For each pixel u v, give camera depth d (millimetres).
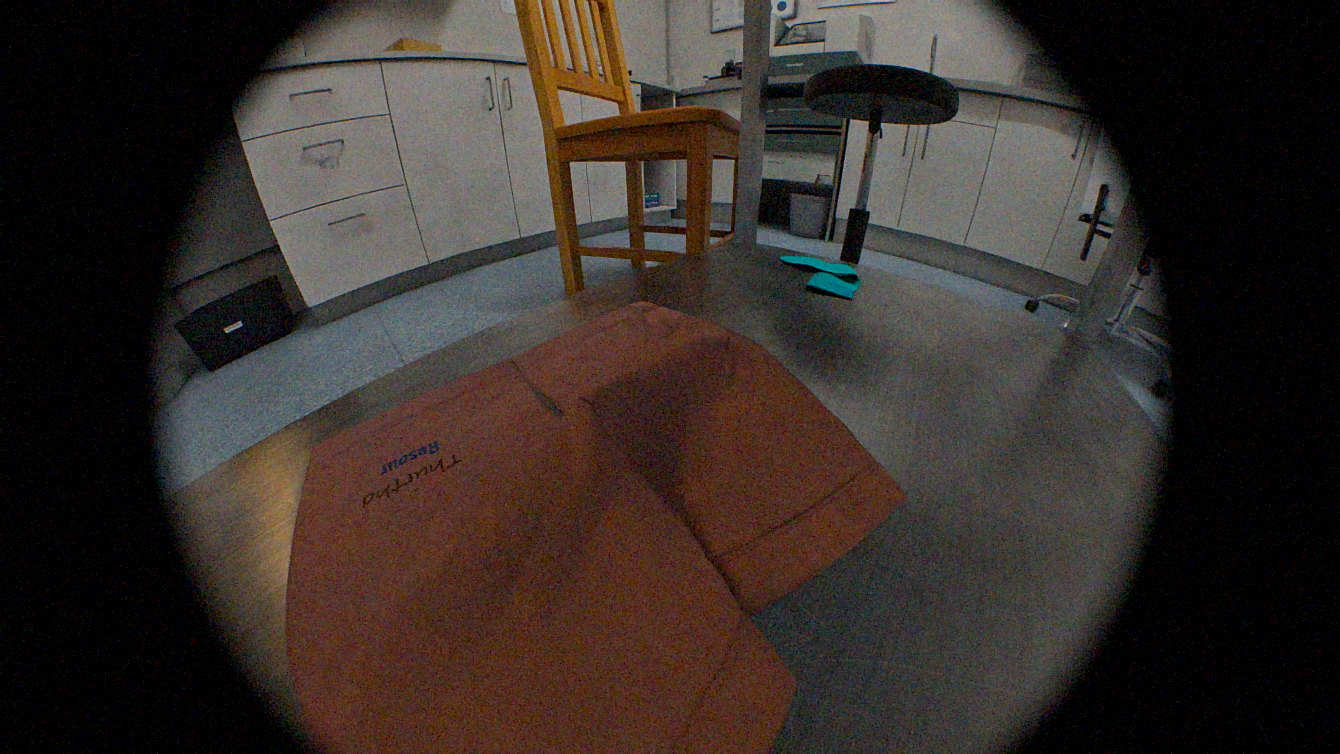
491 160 1144
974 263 1253
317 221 762
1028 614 80
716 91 1604
